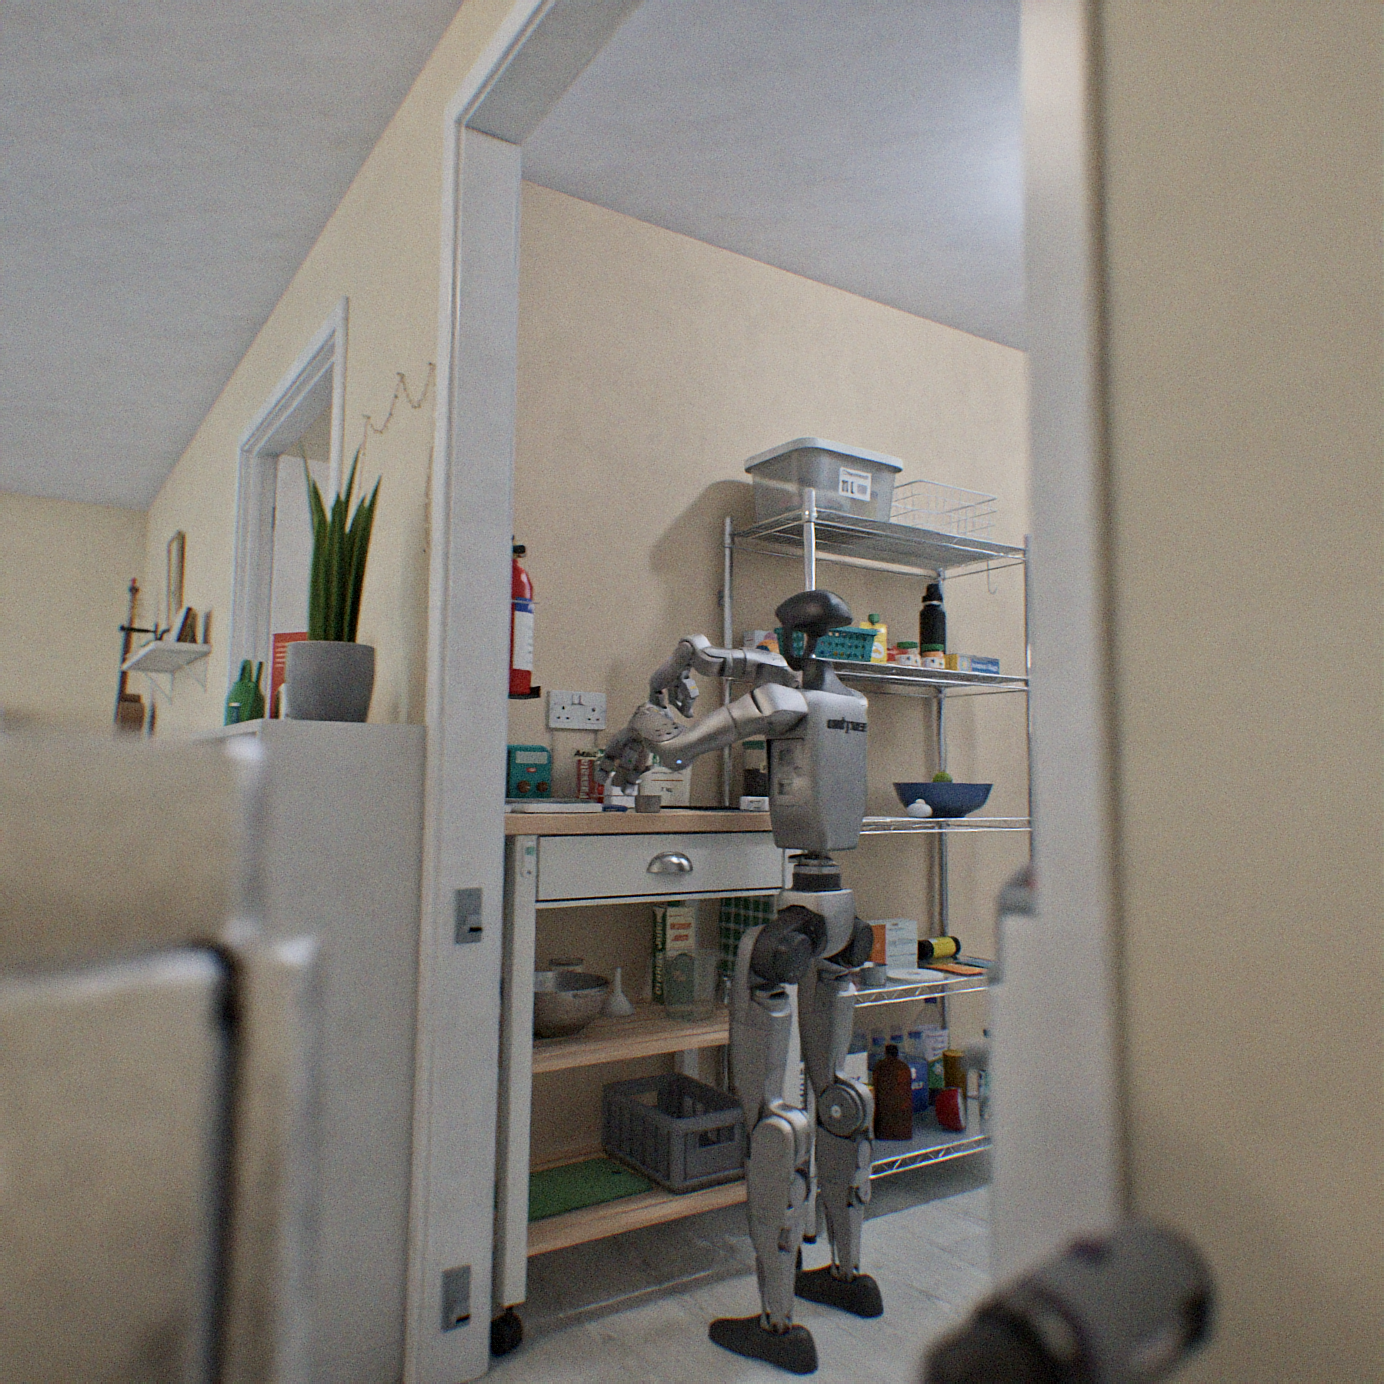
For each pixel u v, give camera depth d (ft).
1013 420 10.985
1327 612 2.011
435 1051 5.680
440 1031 5.703
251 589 11.103
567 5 5.217
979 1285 6.806
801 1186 5.970
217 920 1.518
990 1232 7.611
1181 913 2.216
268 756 1.651
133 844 1.428
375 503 6.249
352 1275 5.513
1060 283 2.512
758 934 6.114
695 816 6.752
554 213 8.181
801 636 7.960
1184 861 2.217
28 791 1.328
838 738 6.304
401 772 5.836
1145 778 2.302
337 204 8.434
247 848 1.576
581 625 8.052
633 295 8.525
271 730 5.481
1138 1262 1.729
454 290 6.075
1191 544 2.246
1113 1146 2.276
